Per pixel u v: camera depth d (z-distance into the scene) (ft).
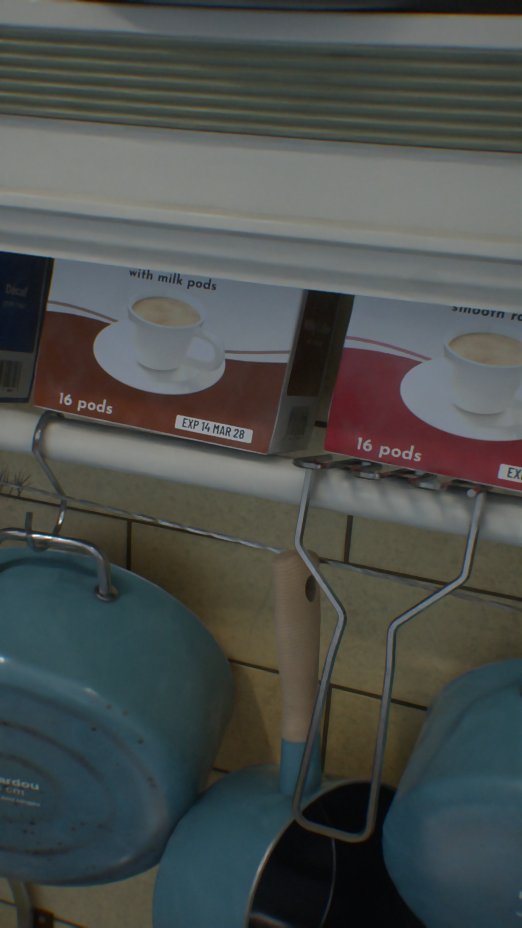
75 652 2.154
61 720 2.136
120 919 2.972
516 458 1.801
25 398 2.363
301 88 1.416
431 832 1.982
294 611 2.040
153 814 2.260
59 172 1.632
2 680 2.106
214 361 1.979
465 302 1.507
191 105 1.497
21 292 2.264
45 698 2.110
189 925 2.109
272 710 2.571
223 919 2.041
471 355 1.816
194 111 1.494
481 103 1.348
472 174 1.418
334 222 1.498
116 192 1.608
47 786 2.272
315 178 1.494
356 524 2.334
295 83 1.422
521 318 1.788
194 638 2.372
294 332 1.929
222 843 2.131
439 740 2.050
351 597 2.396
